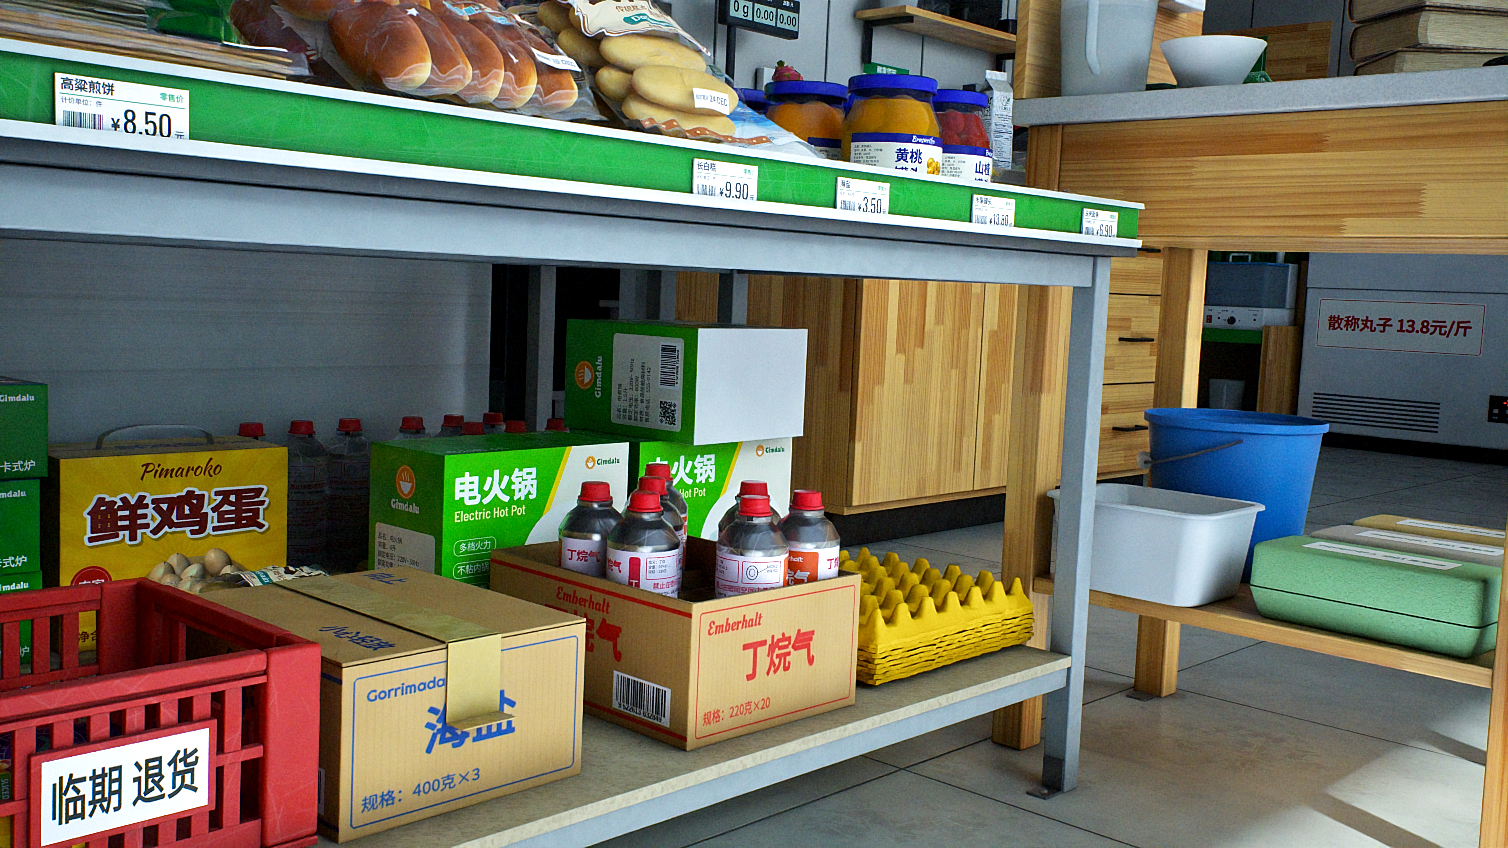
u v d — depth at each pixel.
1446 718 2.022
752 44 3.541
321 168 0.865
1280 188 1.540
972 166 1.445
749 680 1.287
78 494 1.456
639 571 1.298
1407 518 1.825
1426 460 5.472
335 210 0.907
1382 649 1.487
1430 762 1.822
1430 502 4.281
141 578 1.148
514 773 1.121
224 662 0.926
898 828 1.513
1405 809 1.647
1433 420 5.541
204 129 0.812
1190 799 1.643
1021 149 4.167
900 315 3.084
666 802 1.177
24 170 0.773
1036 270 1.506
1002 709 1.802
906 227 1.296
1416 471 5.085
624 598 1.289
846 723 1.338
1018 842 1.490
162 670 0.897
